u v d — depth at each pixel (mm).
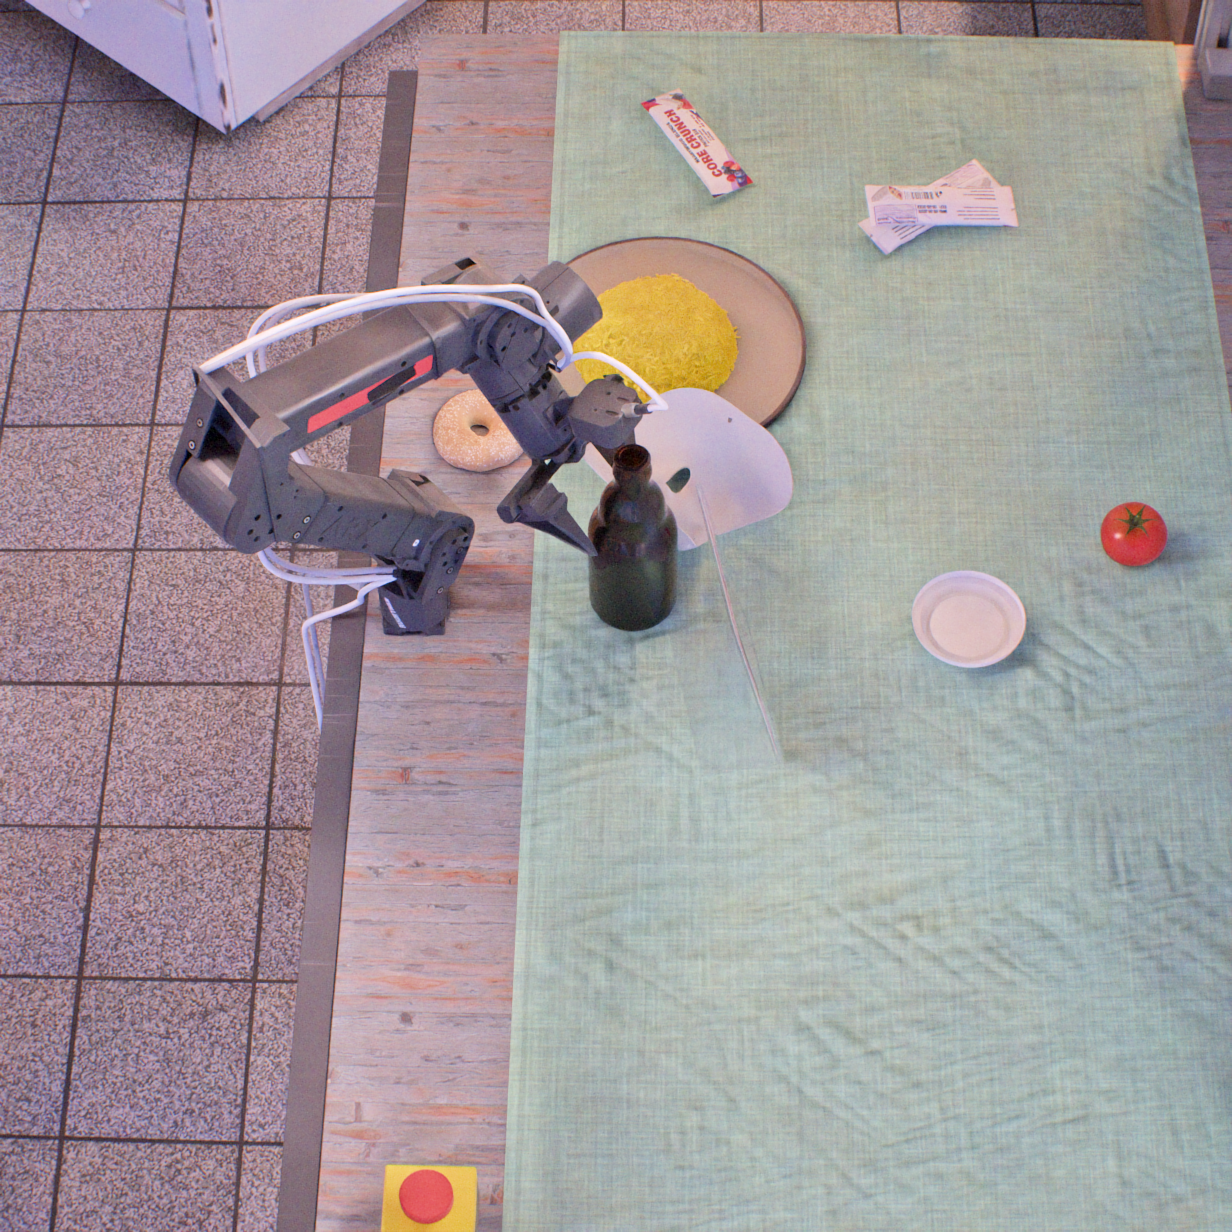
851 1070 2148
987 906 2230
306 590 2464
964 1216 2074
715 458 2480
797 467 2494
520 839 2276
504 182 2708
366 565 2445
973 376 2552
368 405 2118
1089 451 2499
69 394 3670
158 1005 3141
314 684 2489
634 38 2823
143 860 3253
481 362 2187
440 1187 2014
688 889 2246
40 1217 2988
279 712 3373
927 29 4047
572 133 2744
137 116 3974
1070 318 2592
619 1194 2092
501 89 2784
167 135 3949
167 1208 2994
